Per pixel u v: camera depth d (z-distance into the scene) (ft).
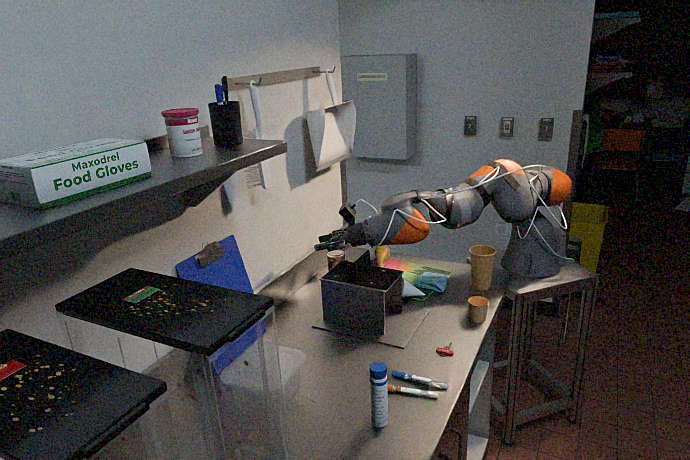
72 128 3.228
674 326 10.014
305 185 5.874
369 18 10.230
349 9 10.356
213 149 3.753
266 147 3.738
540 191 5.956
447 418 3.773
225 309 2.435
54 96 3.098
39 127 3.039
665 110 18.706
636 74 18.745
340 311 4.976
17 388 1.938
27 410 1.813
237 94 4.612
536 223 6.744
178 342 2.204
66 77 3.152
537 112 9.379
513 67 9.310
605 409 7.932
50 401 1.854
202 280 4.384
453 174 10.516
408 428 3.694
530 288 6.545
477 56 9.532
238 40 4.535
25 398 1.878
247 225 4.982
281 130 5.305
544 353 9.374
